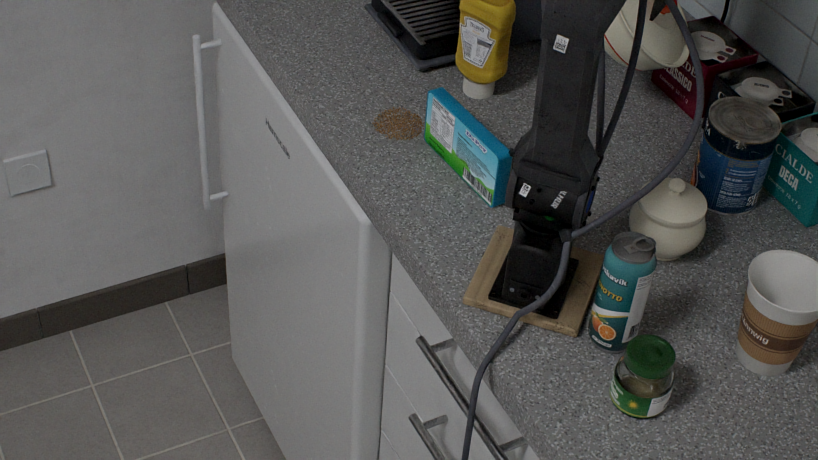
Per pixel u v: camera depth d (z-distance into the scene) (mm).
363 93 1565
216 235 2466
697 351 1265
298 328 1849
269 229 1846
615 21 1439
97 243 2325
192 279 2498
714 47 1569
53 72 2036
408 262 1366
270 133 1708
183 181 2333
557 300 1286
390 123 1521
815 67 1578
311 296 1741
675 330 1286
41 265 2290
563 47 1067
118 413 2273
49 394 2292
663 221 1317
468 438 1273
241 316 2168
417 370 1549
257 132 1765
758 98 1493
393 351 1611
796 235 1417
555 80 1099
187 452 2218
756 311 1192
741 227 1421
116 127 2175
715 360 1257
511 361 1237
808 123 1467
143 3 2039
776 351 1211
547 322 1267
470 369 1392
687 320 1299
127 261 2392
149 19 2065
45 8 1951
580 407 1197
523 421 1204
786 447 1175
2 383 2302
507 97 1581
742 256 1383
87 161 2191
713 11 1738
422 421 1587
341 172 1486
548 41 1069
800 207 1427
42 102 2063
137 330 2435
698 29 1616
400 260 1387
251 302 2072
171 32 2104
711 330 1290
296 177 1654
